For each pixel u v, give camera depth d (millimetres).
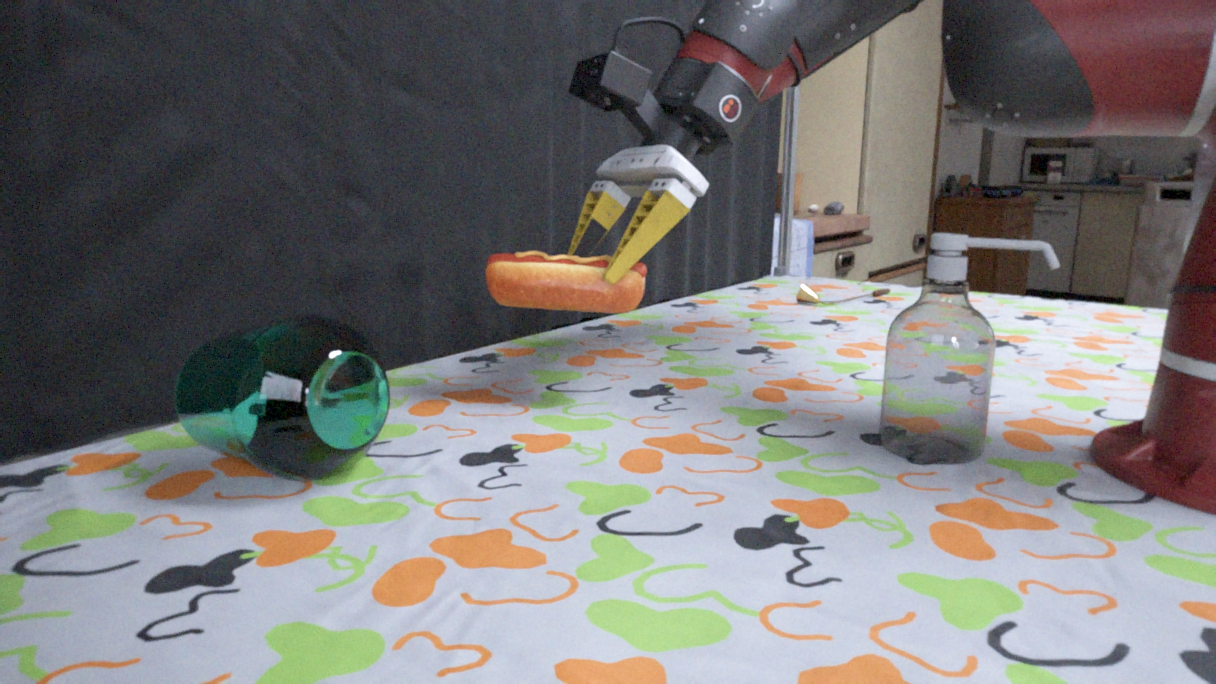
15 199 609
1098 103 642
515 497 571
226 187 737
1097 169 6592
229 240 746
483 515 541
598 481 601
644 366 938
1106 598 449
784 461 647
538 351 1004
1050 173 6277
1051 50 633
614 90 735
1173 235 3392
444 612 425
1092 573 476
